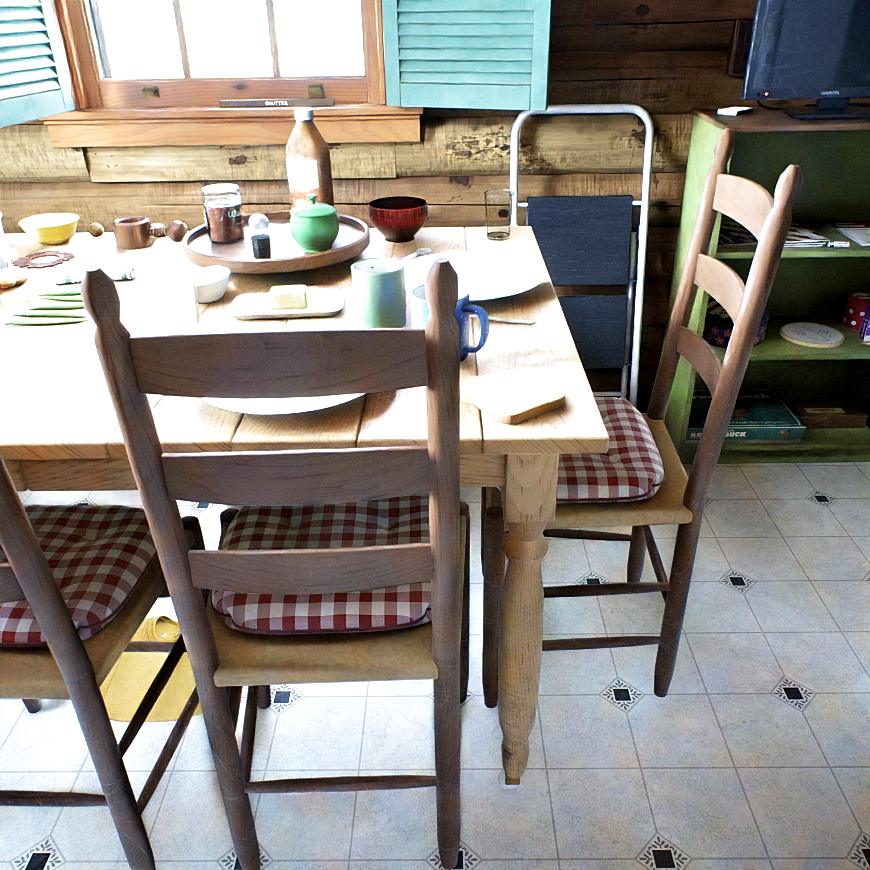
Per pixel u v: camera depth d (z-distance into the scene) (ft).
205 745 4.771
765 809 4.342
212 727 3.474
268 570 2.947
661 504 4.343
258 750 4.734
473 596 5.901
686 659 5.316
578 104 6.763
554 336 3.914
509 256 4.828
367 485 2.731
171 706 5.027
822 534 6.495
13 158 7.015
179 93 6.840
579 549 6.374
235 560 2.938
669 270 7.514
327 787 3.743
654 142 6.931
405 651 3.409
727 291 4.287
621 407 4.999
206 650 3.248
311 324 4.108
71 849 4.204
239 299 4.363
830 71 6.022
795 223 6.995
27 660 3.399
